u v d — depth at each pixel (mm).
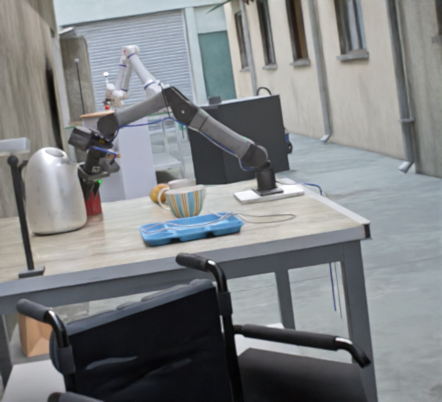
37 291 2182
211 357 1832
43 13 12204
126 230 2682
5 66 6550
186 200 2692
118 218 2952
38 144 8437
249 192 3011
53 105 11554
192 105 2927
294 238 2222
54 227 2776
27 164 2844
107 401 1667
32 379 3222
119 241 2507
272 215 2574
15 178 2165
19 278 2175
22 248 2619
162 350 1751
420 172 8869
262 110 10441
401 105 8794
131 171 9380
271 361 1831
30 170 2789
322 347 1692
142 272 2193
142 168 9500
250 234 2334
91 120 9599
